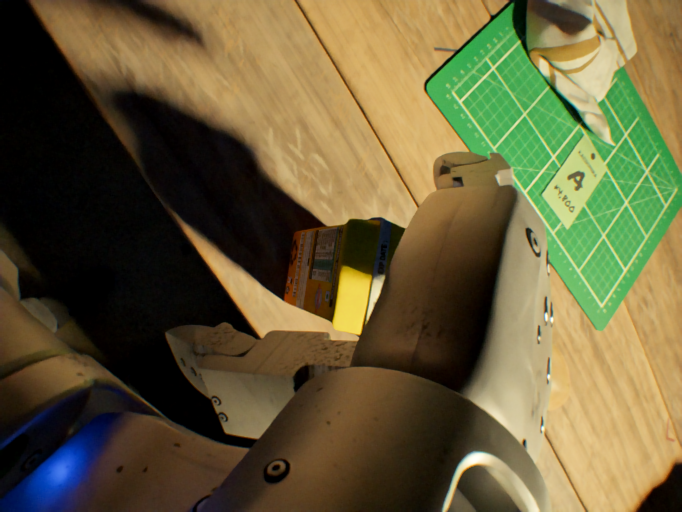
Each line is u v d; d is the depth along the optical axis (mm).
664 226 468
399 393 76
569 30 358
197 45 291
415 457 64
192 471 77
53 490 71
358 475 61
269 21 308
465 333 91
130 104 278
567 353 420
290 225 318
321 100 324
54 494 71
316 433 70
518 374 92
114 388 93
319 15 321
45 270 1007
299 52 317
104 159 1048
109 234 1058
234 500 62
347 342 128
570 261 414
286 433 74
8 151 971
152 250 1095
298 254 297
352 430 69
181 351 157
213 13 294
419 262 108
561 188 406
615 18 430
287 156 316
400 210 350
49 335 94
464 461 66
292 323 320
